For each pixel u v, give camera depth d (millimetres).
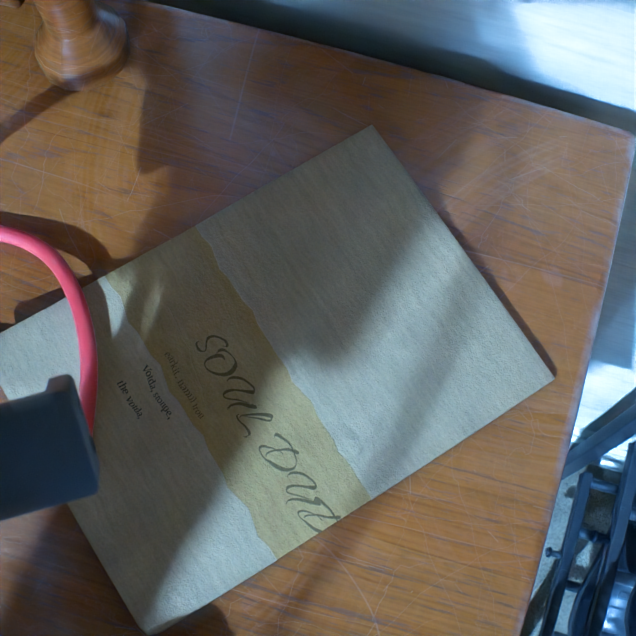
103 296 444
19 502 226
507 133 479
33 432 224
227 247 456
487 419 433
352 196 464
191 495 422
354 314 447
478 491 429
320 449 429
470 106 483
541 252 461
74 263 458
